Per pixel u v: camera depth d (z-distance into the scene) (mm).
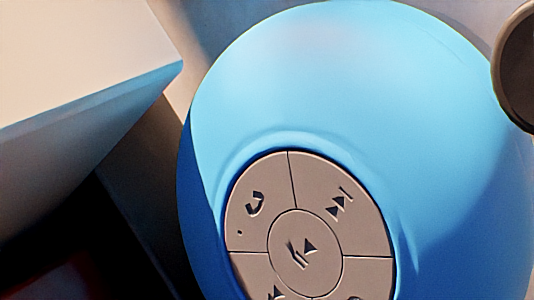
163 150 214
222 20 208
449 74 139
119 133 179
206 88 160
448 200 137
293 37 146
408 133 137
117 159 200
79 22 150
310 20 147
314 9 150
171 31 218
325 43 143
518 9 119
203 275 172
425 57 139
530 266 149
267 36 150
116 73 151
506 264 142
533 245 148
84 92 143
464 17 176
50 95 136
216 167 157
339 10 147
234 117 153
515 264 143
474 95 139
